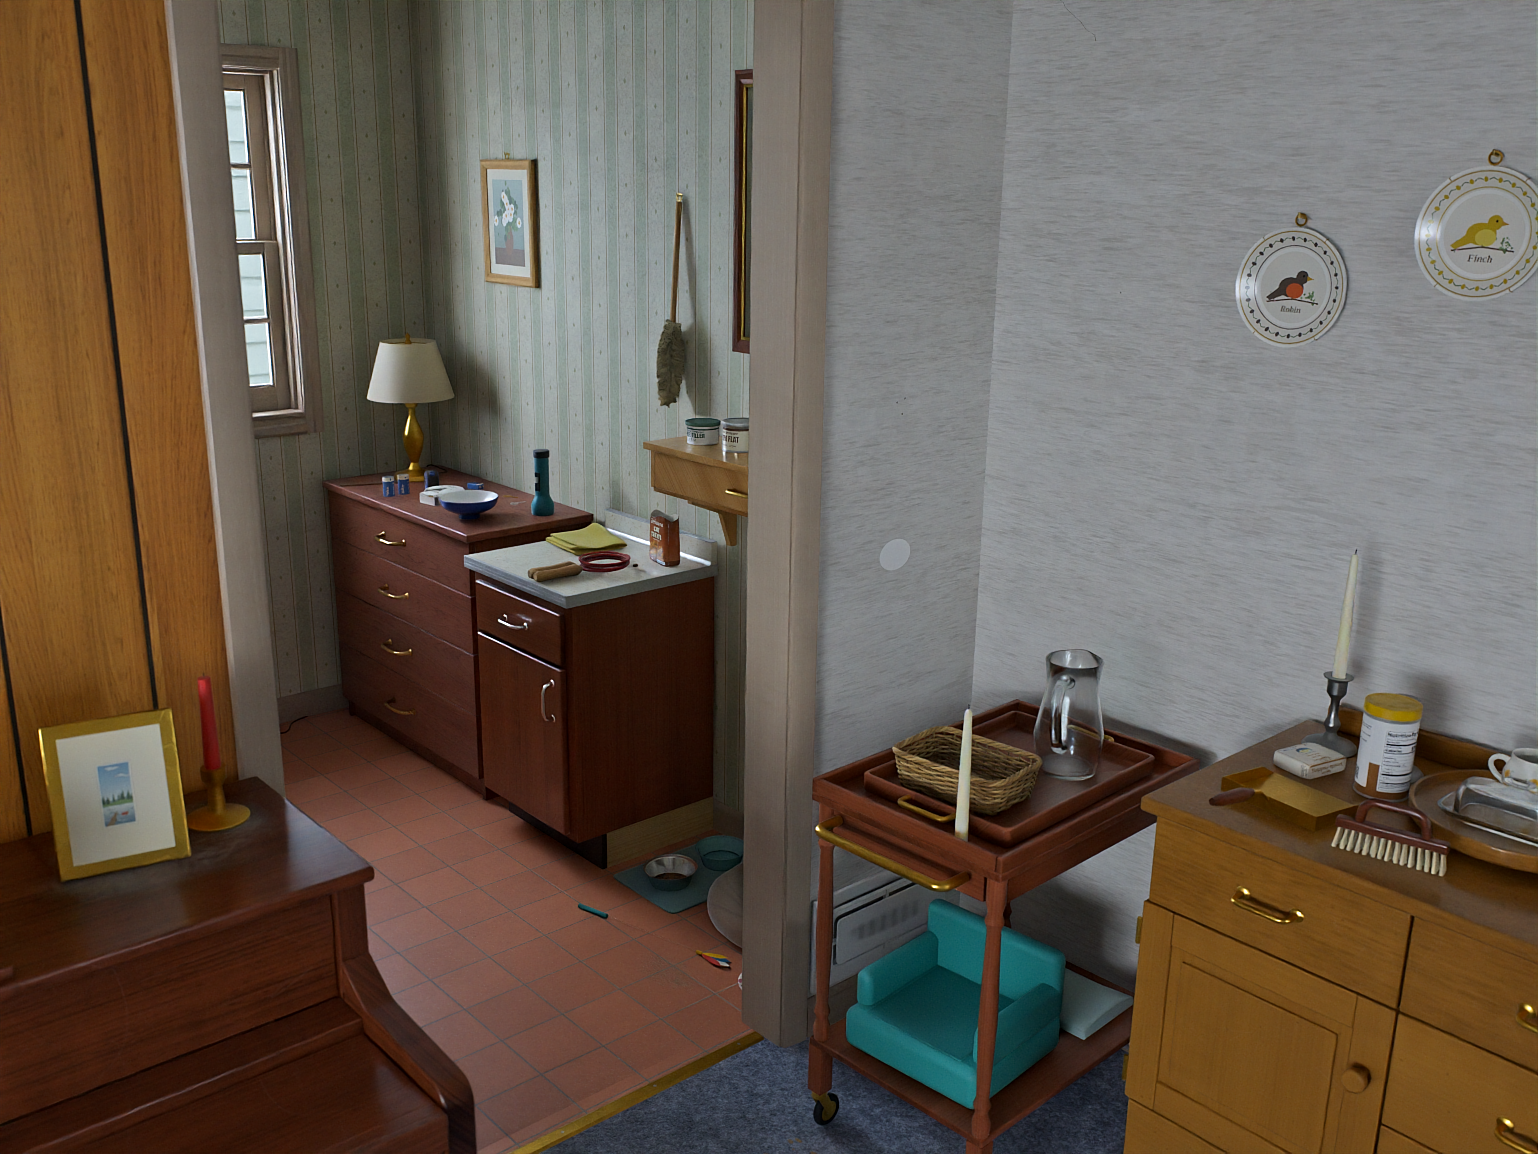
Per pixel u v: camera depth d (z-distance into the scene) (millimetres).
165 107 1763
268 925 1708
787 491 2636
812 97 2440
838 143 2519
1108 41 2597
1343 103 2294
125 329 1790
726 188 3455
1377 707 2153
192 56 1759
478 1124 2708
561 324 4094
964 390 2893
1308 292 2385
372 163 4446
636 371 3861
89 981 1576
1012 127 2790
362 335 4549
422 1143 1585
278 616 4570
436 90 4387
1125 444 2721
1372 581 2398
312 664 4686
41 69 1664
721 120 3425
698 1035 2997
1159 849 2193
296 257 4340
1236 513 2568
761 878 2905
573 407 4122
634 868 3704
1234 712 2643
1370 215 2293
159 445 1849
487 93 4175
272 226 4380
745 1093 2811
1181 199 2541
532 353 4237
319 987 1774
